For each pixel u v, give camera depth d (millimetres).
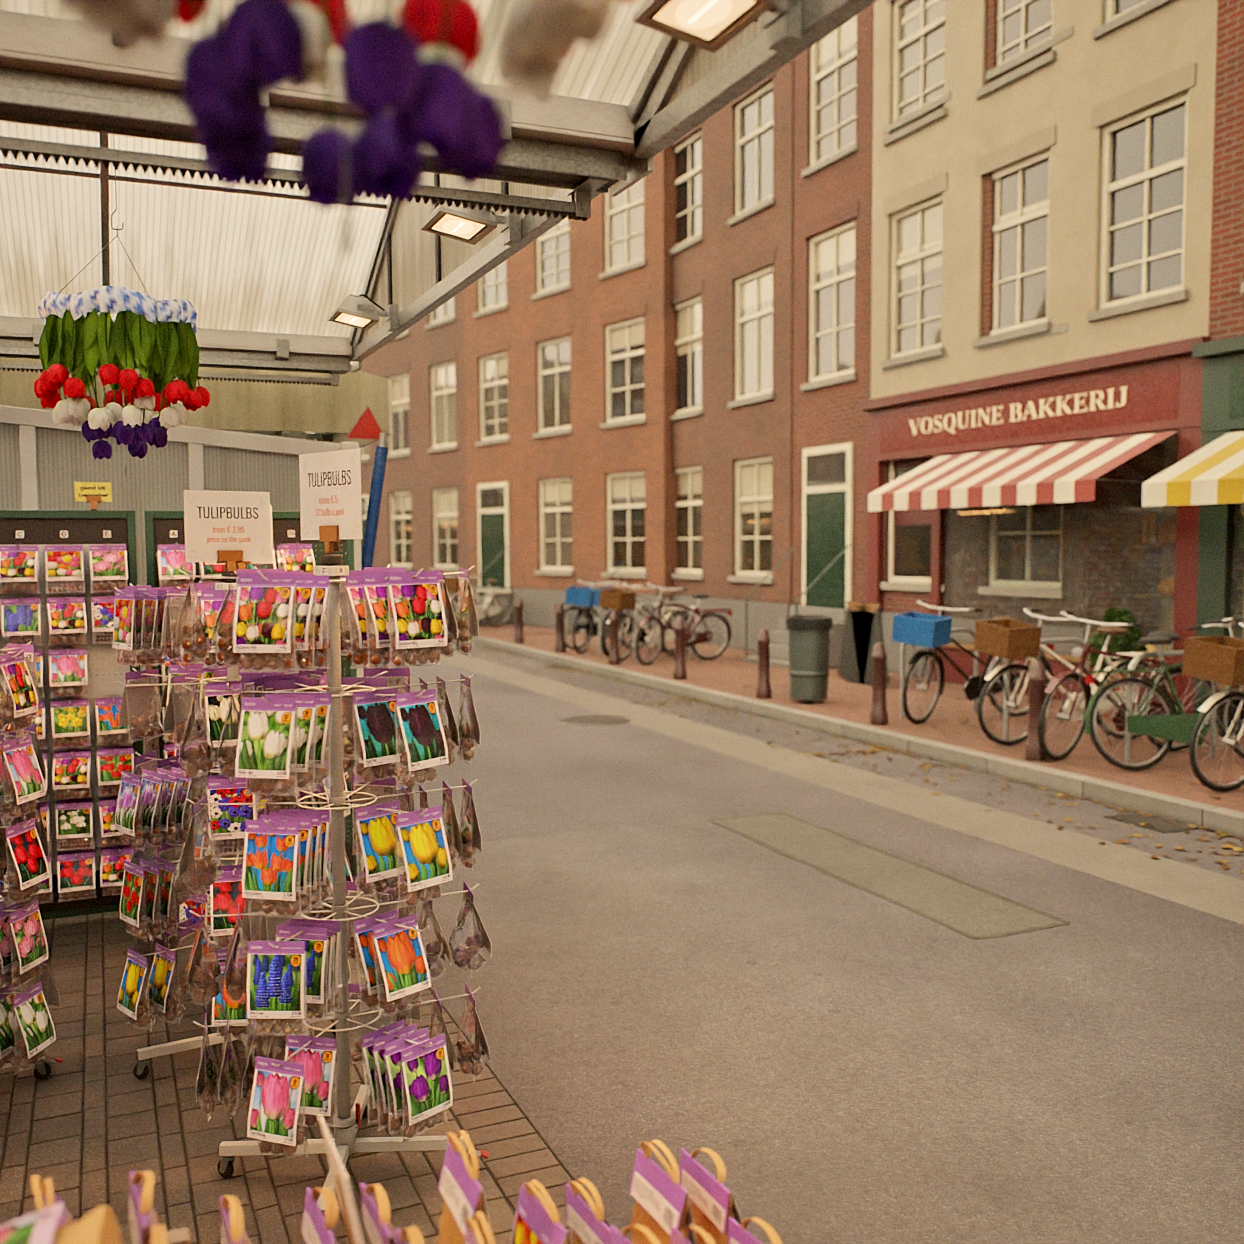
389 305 4861
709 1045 4347
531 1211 2178
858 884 6375
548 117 2663
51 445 5609
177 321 3769
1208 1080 4038
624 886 6372
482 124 933
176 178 4607
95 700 5186
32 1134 3727
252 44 820
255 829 3035
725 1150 3595
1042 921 5734
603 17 920
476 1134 3704
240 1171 3495
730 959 5244
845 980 4983
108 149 2450
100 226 4775
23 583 5031
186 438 5824
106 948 5451
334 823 3377
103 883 5230
